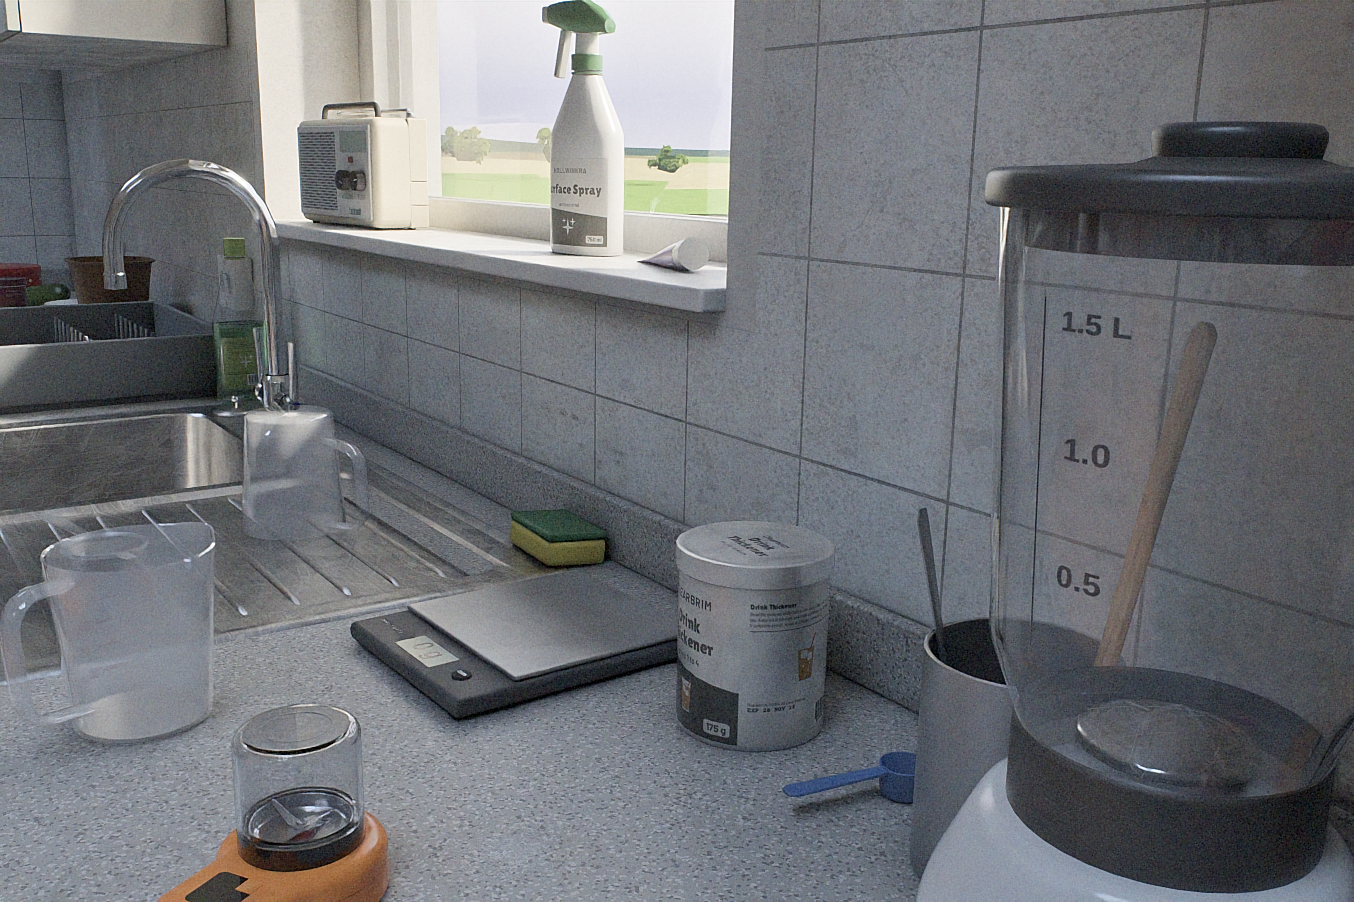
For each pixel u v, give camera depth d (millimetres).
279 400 1601
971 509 802
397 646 904
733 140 961
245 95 1962
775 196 926
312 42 1934
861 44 835
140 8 1921
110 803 711
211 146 2154
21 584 1081
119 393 1836
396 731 808
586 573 1125
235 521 1279
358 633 939
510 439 1335
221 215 2152
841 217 870
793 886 642
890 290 839
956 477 809
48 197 3274
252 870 593
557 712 840
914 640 840
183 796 721
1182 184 320
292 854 591
